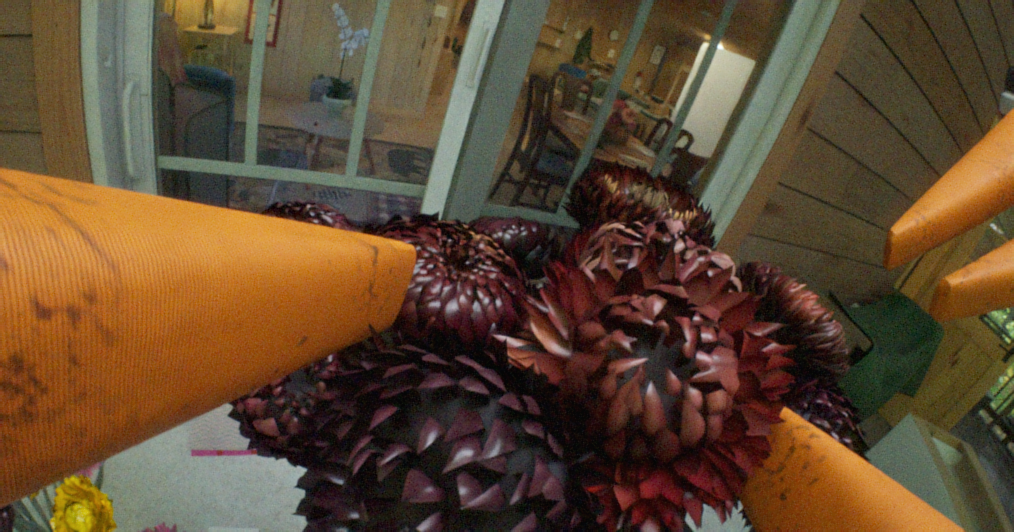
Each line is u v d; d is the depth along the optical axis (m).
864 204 1.331
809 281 1.296
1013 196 0.086
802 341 0.099
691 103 0.913
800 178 1.132
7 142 0.504
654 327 0.058
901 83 1.011
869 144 1.137
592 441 0.061
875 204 1.358
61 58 0.464
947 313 0.081
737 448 0.054
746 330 0.067
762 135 0.999
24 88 0.472
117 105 0.603
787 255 1.351
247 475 0.501
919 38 0.916
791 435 0.050
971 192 0.089
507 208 0.960
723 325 0.064
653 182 0.135
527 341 0.075
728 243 1.174
